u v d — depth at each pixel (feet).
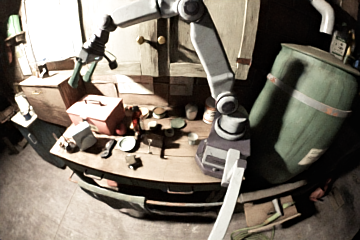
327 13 0.917
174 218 2.838
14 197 1.751
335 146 2.447
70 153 1.763
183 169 1.756
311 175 2.595
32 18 2.000
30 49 2.485
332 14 0.860
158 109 2.899
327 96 0.902
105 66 1.781
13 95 3.590
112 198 1.912
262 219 1.601
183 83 2.828
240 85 2.788
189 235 2.363
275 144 1.544
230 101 1.203
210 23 0.933
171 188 1.880
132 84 2.909
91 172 1.916
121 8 0.959
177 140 2.265
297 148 1.266
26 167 3.081
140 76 2.797
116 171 1.645
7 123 3.961
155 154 1.992
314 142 1.090
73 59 2.656
